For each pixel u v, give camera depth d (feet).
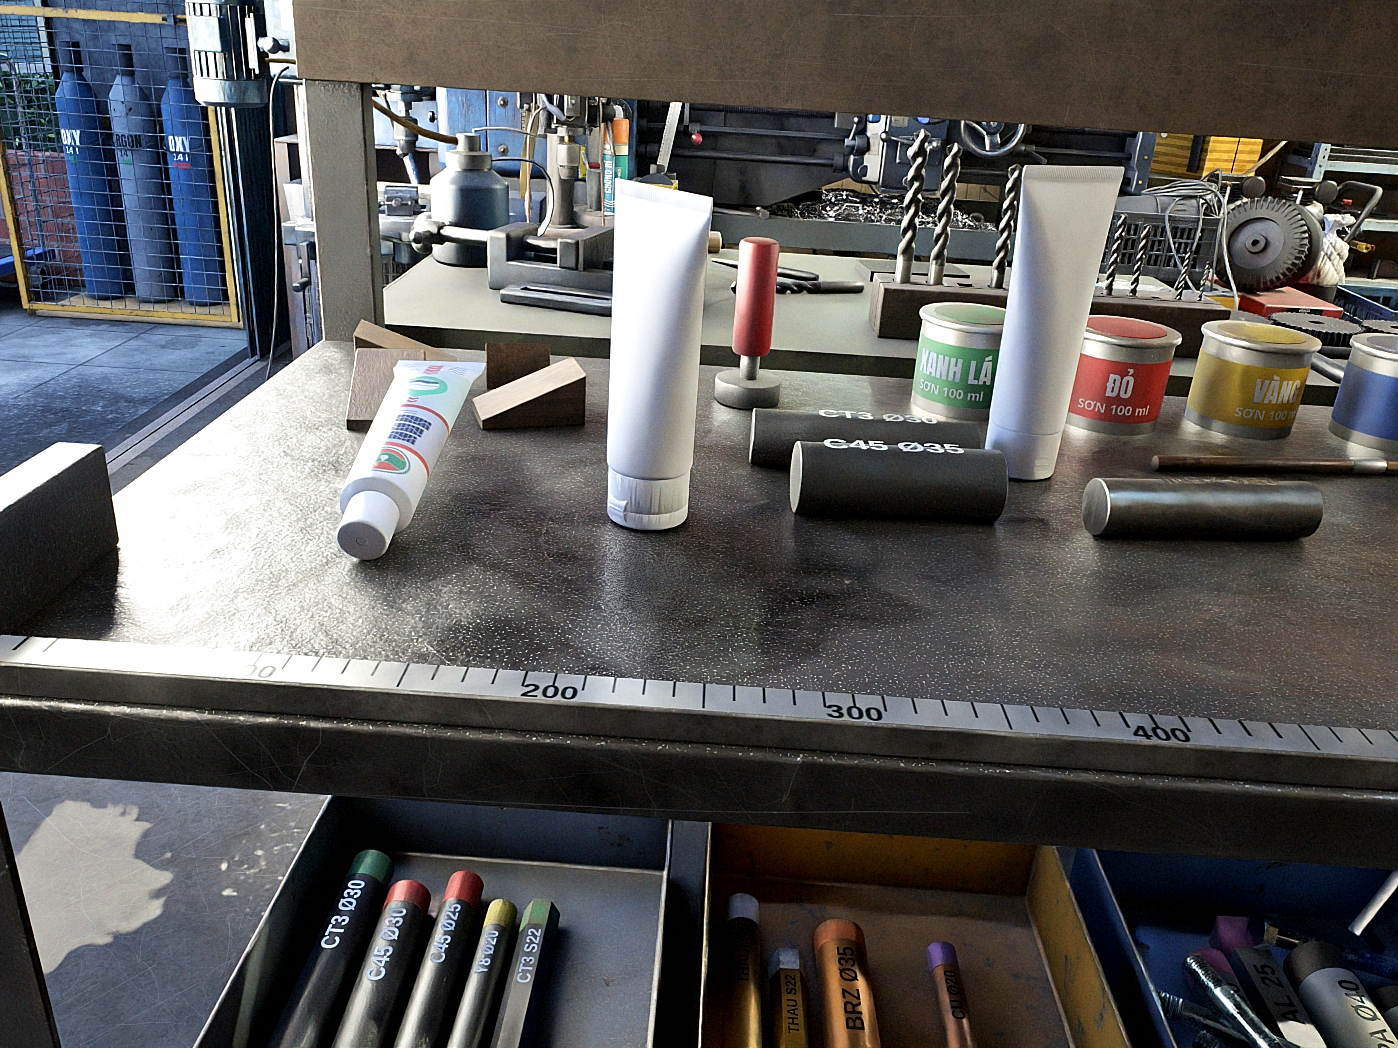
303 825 5.161
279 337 12.259
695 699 1.190
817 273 3.601
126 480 8.722
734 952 2.446
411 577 1.498
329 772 1.204
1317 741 1.184
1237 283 10.026
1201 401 2.308
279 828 5.132
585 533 1.659
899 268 2.866
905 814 1.197
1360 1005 2.335
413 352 2.156
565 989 2.421
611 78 2.323
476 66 2.324
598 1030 2.327
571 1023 2.339
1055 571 1.631
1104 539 1.749
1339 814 1.176
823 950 2.446
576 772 1.191
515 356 2.257
